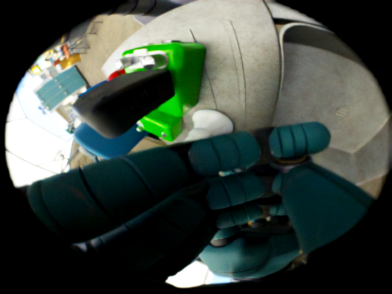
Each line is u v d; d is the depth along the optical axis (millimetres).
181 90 103
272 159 54
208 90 135
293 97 186
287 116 245
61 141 1836
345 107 97
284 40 66
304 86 143
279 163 59
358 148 113
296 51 80
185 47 56
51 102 1044
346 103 88
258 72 81
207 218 59
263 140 54
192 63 80
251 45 54
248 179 60
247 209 61
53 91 932
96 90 59
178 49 55
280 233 53
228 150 51
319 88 120
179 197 51
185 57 66
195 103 158
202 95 150
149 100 71
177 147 50
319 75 95
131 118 65
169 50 55
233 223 56
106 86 60
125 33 395
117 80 67
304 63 95
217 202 53
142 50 57
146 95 65
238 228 69
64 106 4737
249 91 110
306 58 81
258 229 84
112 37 420
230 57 77
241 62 78
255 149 51
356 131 100
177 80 88
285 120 260
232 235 59
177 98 114
